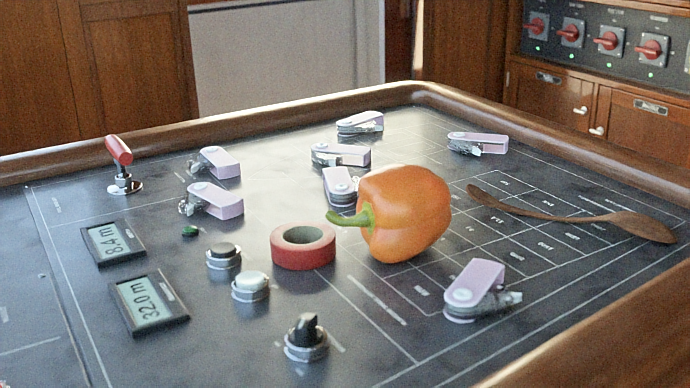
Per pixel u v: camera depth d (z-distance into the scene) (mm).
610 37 2150
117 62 1877
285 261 582
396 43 2402
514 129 868
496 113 899
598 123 2232
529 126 849
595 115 2236
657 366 485
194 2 2833
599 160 758
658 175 699
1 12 1690
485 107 921
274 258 592
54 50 1784
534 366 419
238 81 3057
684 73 1972
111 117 1920
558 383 407
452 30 2418
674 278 507
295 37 3124
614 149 757
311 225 617
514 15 2471
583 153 777
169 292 544
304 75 3213
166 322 508
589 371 418
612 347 436
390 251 568
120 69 1888
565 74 2308
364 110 996
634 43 2099
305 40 3154
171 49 1941
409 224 565
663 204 684
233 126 901
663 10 1908
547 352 431
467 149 822
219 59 2977
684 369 522
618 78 2172
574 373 414
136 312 522
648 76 2082
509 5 2463
